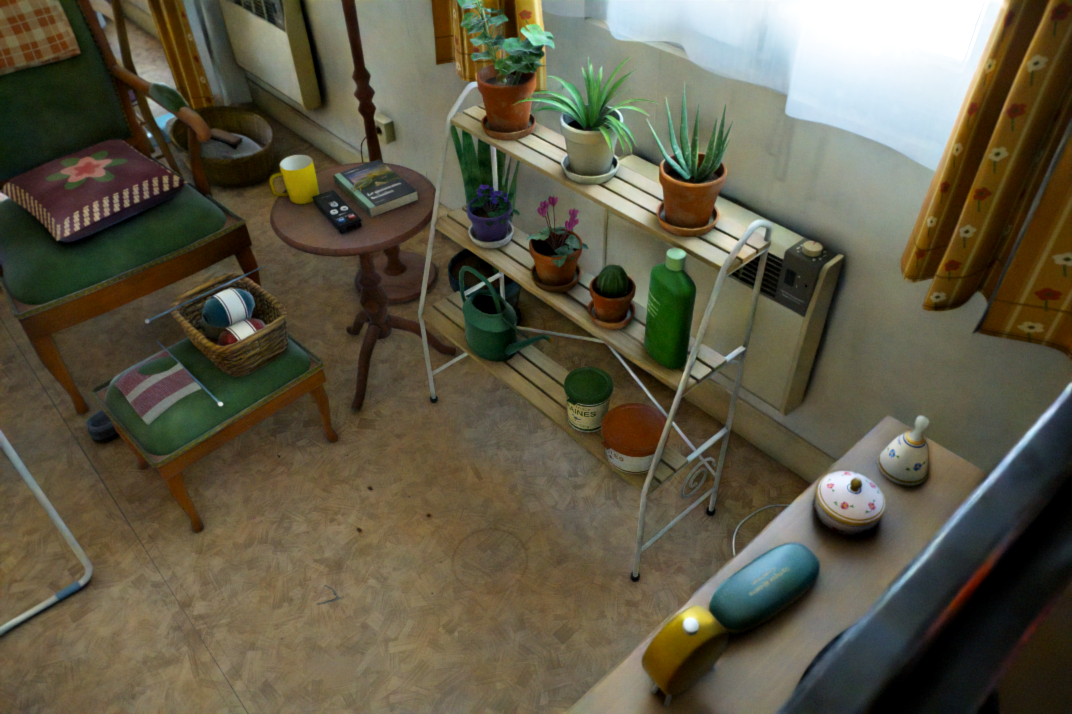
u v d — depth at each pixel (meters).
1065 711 0.888
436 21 1.939
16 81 2.166
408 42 2.489
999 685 0.911
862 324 1.685
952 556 0.465
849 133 1.500
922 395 1.654
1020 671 0.922
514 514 1.976
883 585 1.007
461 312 2.048
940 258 1.302
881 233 1.549
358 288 2.628
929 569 0.459
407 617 1.780
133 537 1.953
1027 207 1.174
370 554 1.902
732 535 1.915
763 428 2.059
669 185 1.376
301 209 1.988
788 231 1.682
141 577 1.872
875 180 1.505
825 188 1.596
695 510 1.971
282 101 3.446
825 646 0.945
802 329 1.683
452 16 1.944
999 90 1.100
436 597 1.814
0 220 2.227
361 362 2.210
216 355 1.850
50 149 2.321
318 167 3.246
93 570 1.889
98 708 1.648
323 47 2.933
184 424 1.801
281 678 1.685
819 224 1.648
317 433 2.188
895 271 1.565
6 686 1.687
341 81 2.952
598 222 2.196
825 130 1.535
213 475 2.090
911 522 1.074
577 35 1.918
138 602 1.824
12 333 2.529
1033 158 1.110
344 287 2.661
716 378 2.129
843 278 1.666
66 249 2.106
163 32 3.374
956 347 1.542
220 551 1.919
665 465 1.667
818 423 1.920
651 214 1.489
